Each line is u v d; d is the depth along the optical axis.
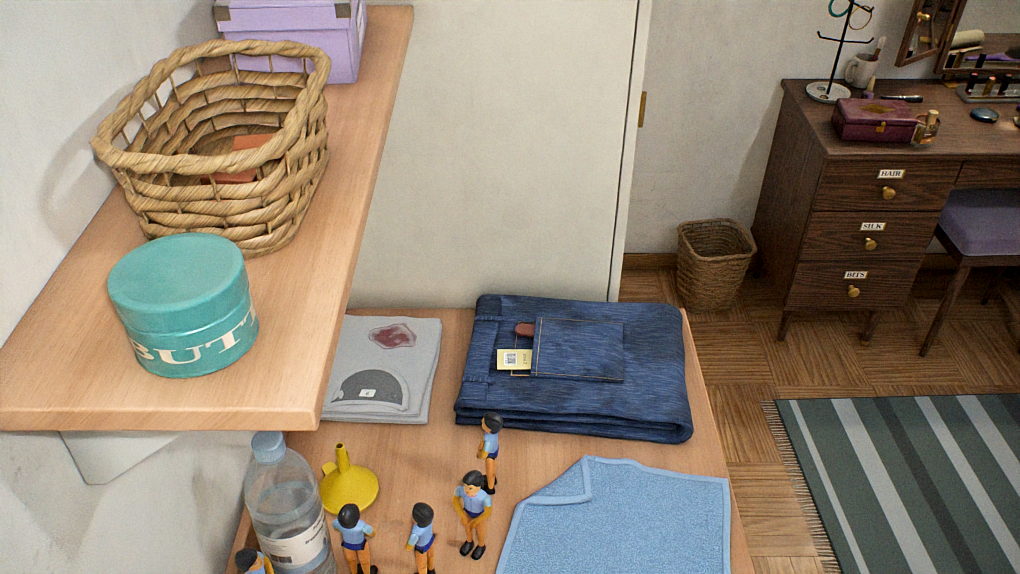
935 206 2.254
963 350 2.628
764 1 2.349
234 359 0.553
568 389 1.208
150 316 0.506
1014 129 2.226
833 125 2.243
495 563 1.041
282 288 0.617
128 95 0.657
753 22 2.389
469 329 1.391
